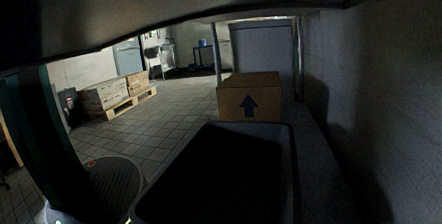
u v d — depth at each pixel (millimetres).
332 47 626
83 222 300
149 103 2379
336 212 313
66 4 70
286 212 281
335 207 329
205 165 609
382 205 222
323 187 415
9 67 99
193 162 537
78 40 183
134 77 2465
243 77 900
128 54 3474
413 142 167
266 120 731
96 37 213
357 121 442
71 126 1685
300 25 941
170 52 5249
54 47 154
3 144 591
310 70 1042
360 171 382
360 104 423
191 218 388
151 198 333
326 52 710
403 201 151
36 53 130
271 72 953
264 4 215
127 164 624
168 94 2753
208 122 668
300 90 1091
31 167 253
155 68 4184
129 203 417
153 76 4372
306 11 811
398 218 144
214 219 382
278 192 437
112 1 105
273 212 376
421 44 133
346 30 465
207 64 4827
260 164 586
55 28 98
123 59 3321
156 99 2546
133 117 1879
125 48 3289
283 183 407
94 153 1118
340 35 524
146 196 321
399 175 193
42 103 347
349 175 454
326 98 763
